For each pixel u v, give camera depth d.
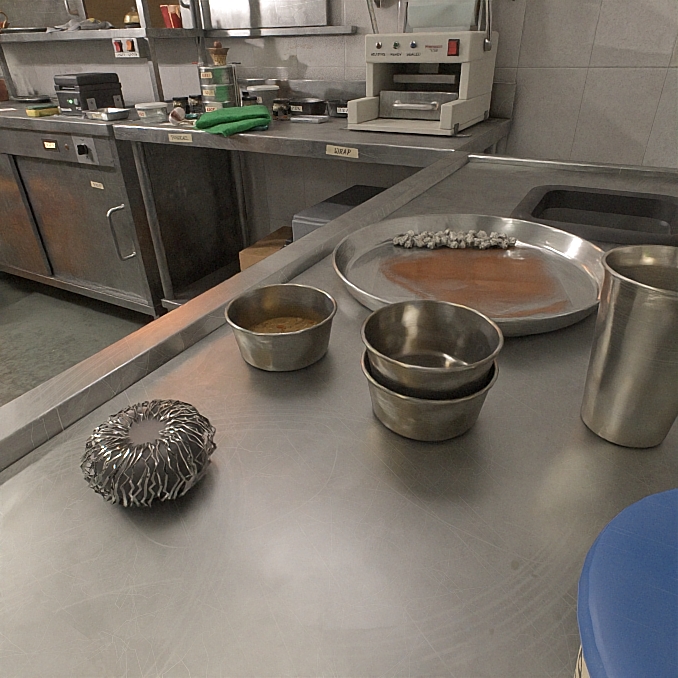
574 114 1.513
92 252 2.103
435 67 1.424
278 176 2.132
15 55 2.575
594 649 0.131
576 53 1.443
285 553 0.250
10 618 0.224
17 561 0.249
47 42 2.426
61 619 0.224
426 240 0.606
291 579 0.238
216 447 0.300
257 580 0.238
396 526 0.263
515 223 0.619
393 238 0.631
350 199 1.687
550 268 0.549
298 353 0.376
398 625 0.218
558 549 0.249
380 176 1.908
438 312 0.352
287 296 0.436
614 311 0.279
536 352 0.405
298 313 0.439
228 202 2.257
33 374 1.925
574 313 0.411
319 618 0.222
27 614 0.226
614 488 0.282
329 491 0.284
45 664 0.207
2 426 0.317
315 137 1.336
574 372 0.380
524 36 1.485
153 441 0.277
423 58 1.327
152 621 0.222
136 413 0.295
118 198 1.868
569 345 0.413
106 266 2.100
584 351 0.405
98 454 0.267
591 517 0.265
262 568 0.243
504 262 0.565
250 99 1.688
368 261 0.576
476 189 0.845
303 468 0.300
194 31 1.891
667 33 1.329
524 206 0.712
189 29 1.869
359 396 0.359
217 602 0.229
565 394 0.357
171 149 1.910
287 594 0.232
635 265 0.307
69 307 2.414
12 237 2.307
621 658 0.127
